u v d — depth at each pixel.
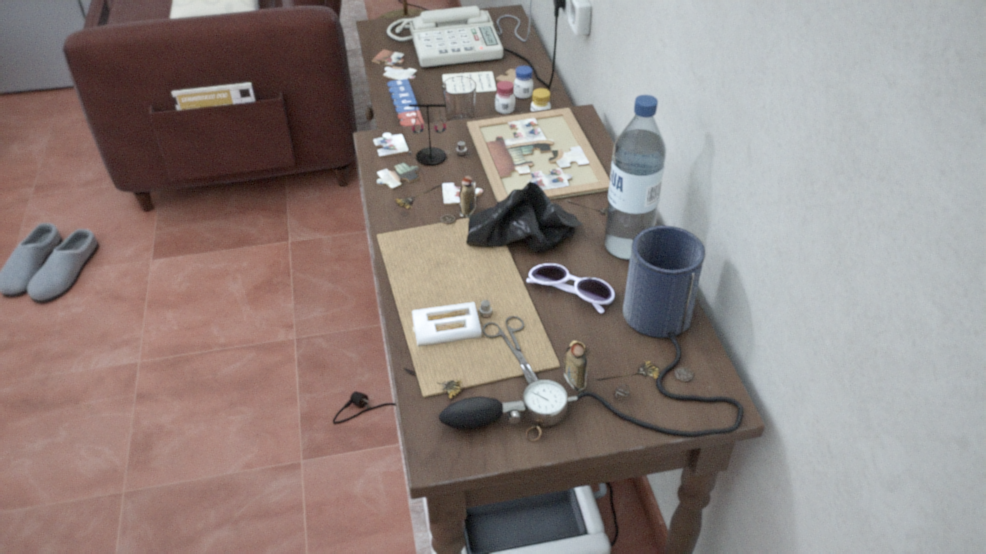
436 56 2.102
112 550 1.871
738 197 1.251
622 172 1.347
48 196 2.773
